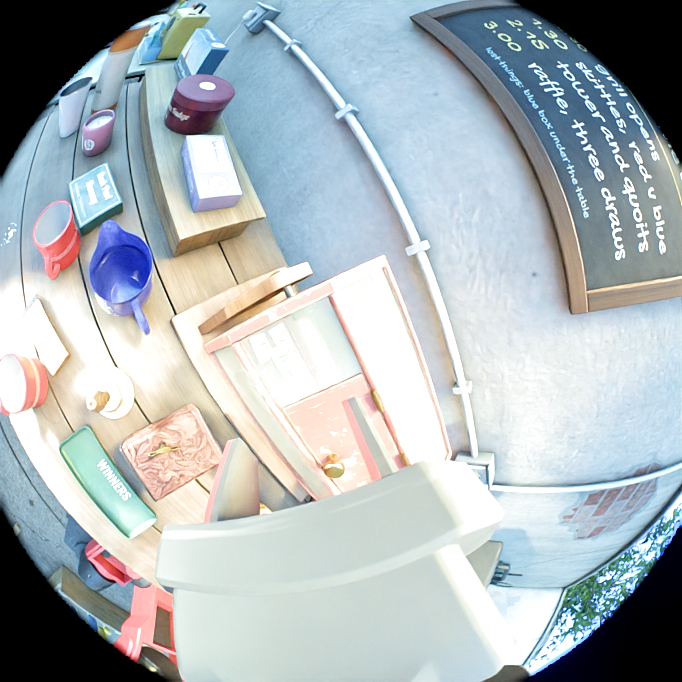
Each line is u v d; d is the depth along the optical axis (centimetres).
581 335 27.9
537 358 35.7
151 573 18.0
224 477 8.3
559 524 44.9
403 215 36.8
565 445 37.0
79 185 15.0
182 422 25.6
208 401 36.9
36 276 12.5
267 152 46.5
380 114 29.3
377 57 20.7
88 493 15.7
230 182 29.0
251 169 52.3
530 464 45.8
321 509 5.1
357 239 47.2
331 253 52.9
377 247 45.6
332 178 42.4
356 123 30.9
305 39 20.9
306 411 21.6
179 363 34.0
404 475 5.4
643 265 13.5
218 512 6.4
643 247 12.2
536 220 25.5
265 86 34.0
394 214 39.9
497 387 44.0
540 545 55.3
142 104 18.1
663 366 14.0
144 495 24.3
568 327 29.3
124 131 20.0
